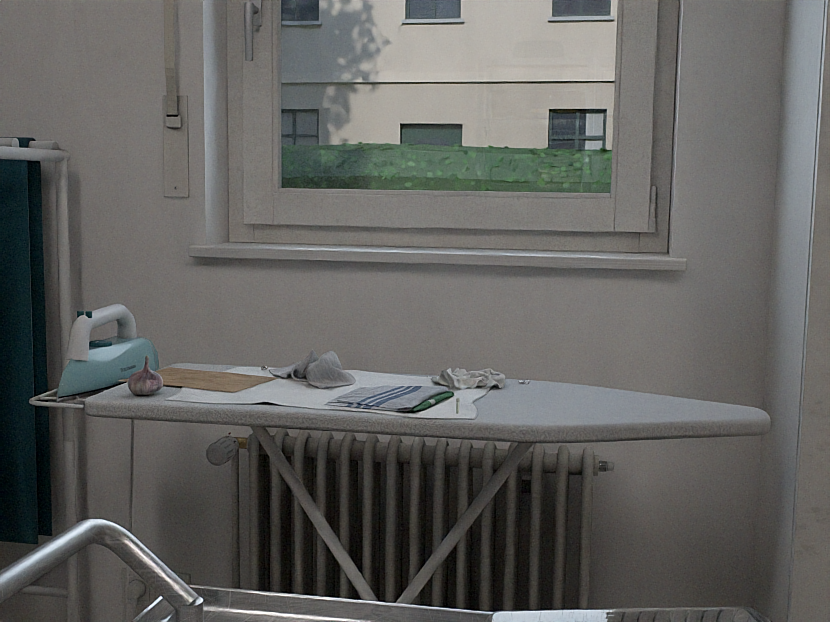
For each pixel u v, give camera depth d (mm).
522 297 2148
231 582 2353
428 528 2247
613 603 2187
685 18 2021
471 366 2186
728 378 2086
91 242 2321
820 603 1676
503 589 2231
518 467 2092
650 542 2157
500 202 2243
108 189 2298
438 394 1724
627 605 2182
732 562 2129
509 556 2091
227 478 2325
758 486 2083
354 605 941
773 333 1962
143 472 2363
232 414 1647
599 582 2188
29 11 2284
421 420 1592
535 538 2076
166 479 2354
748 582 2127
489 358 2176
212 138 2283
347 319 2226
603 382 2136
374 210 2299
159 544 2377
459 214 2264
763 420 1633
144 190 2281
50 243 2340
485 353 2177
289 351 2261
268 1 2290
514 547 2093
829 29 1572
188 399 1703
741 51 2008
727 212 2049
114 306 1934
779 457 1839
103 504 2393
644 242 2215
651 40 2143
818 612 1678
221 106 2328
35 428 2347
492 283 2156
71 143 2302
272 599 956
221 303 2278
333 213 2318
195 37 2217
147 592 2385
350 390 1797
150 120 2259
